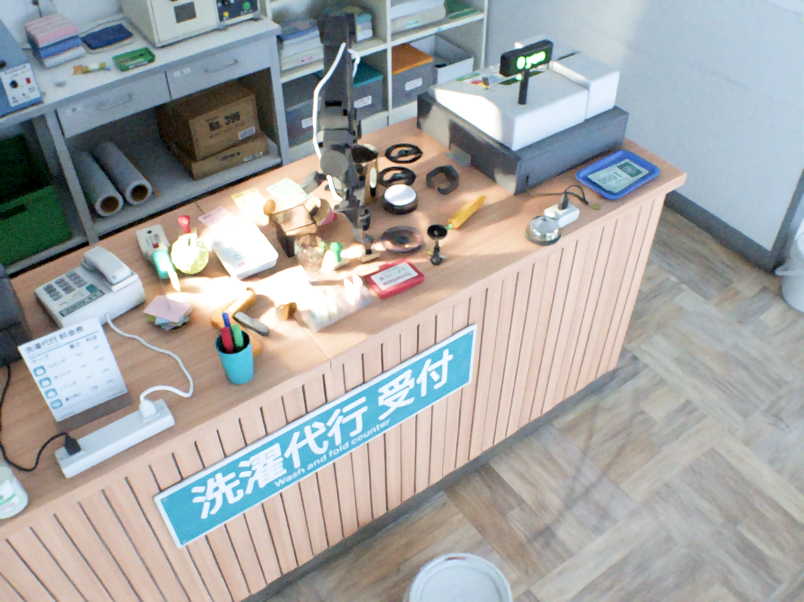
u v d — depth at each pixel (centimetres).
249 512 173.7
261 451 160.1
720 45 268.7
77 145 331.4
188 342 154.3
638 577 206.9
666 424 244.6
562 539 216.8
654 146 319.6
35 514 127.0
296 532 191.6
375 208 184.4
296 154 357.1
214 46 276.1
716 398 251.3
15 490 123.0
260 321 158.0
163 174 326.1
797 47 242.1
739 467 231.2
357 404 170.8
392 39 348.8
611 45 314.5
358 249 173.6
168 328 155.2
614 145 199.4
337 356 150.9
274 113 316.1
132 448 135.7
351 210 167.9
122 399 144.0
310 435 167.2
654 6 286.1
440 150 202.0
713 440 239.1
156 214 334.3
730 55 267.0
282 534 188.4
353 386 167.7
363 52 341.3
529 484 230.6
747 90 267.5
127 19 294.1
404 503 220.0
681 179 192.6
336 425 170.9
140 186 314.0
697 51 278.8
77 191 281.4
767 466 230.8
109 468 132.6
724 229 305.8
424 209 183.6
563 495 227.3
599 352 236.8
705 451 236.2
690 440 239.6
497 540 217.5
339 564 213.7
